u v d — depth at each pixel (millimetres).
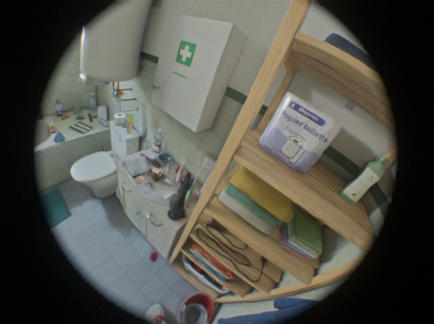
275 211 450
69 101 1450
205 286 1088
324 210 322
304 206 326
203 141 933
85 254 924
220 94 710
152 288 963
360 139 474
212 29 500
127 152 1311
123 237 1216
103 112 1574
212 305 859
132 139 1276
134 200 982
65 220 1039
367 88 222
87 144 1414
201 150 969
